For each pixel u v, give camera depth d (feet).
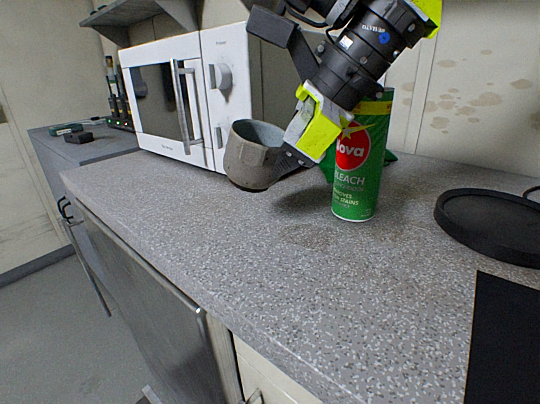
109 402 3.025
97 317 4.195
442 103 1.880
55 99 4.736
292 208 1.343
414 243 1.050
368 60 0.715
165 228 1.196
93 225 1.786
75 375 3.309
